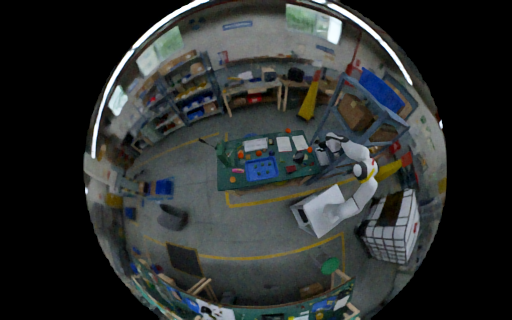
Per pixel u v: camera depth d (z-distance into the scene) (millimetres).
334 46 916
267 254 1323
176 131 2471
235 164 1083
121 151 1529
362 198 423
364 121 493
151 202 1620
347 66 1385
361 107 449
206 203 1660
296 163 1062
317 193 1403
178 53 692
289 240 1401
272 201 1655
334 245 1275
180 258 1167
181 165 1979
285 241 1398
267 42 1116
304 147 1129
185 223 1499
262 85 1762
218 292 918
